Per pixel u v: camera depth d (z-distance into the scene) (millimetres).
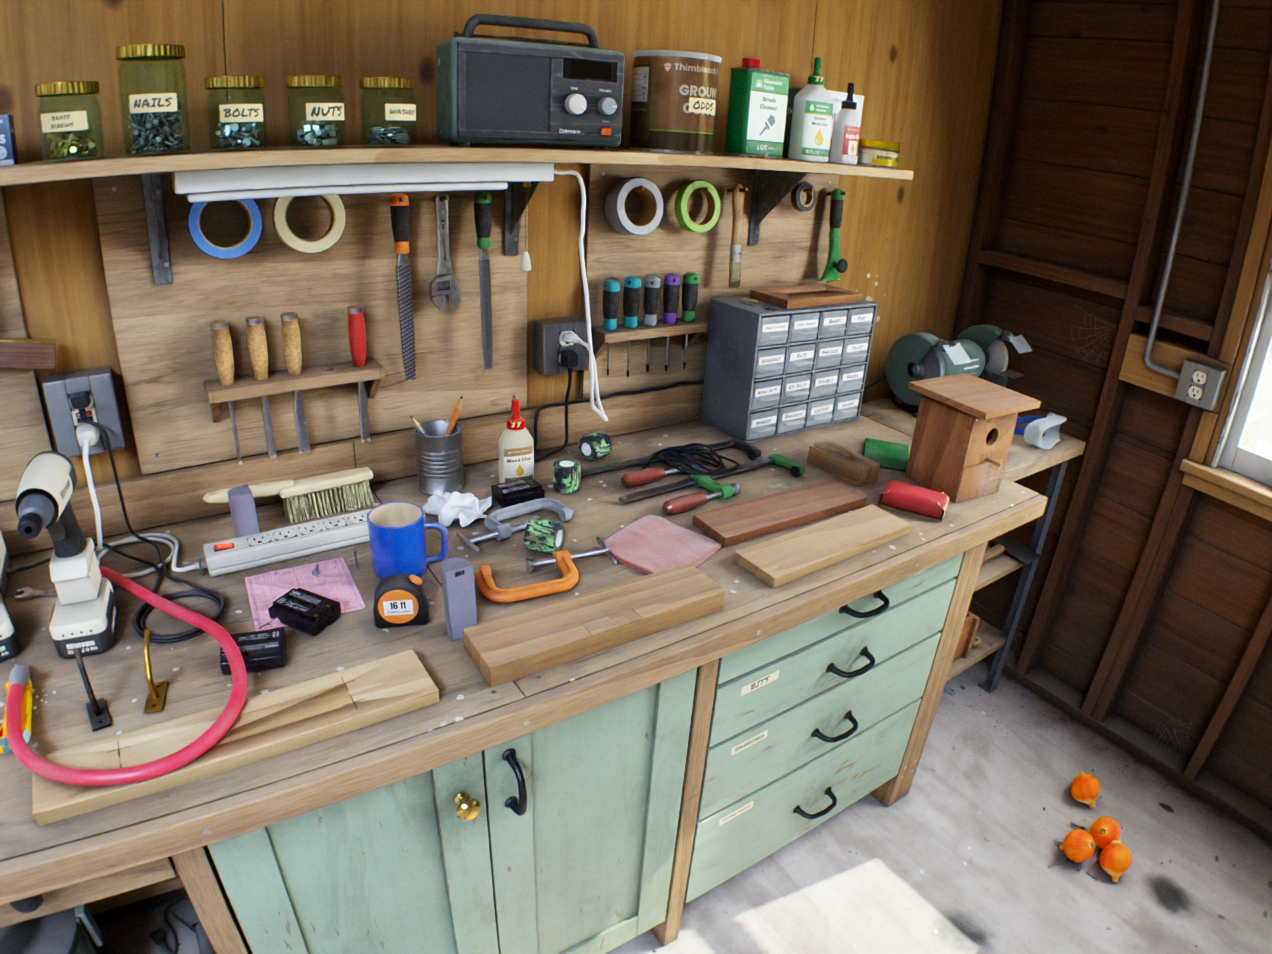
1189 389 1698
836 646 1392
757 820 1489
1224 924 1463
